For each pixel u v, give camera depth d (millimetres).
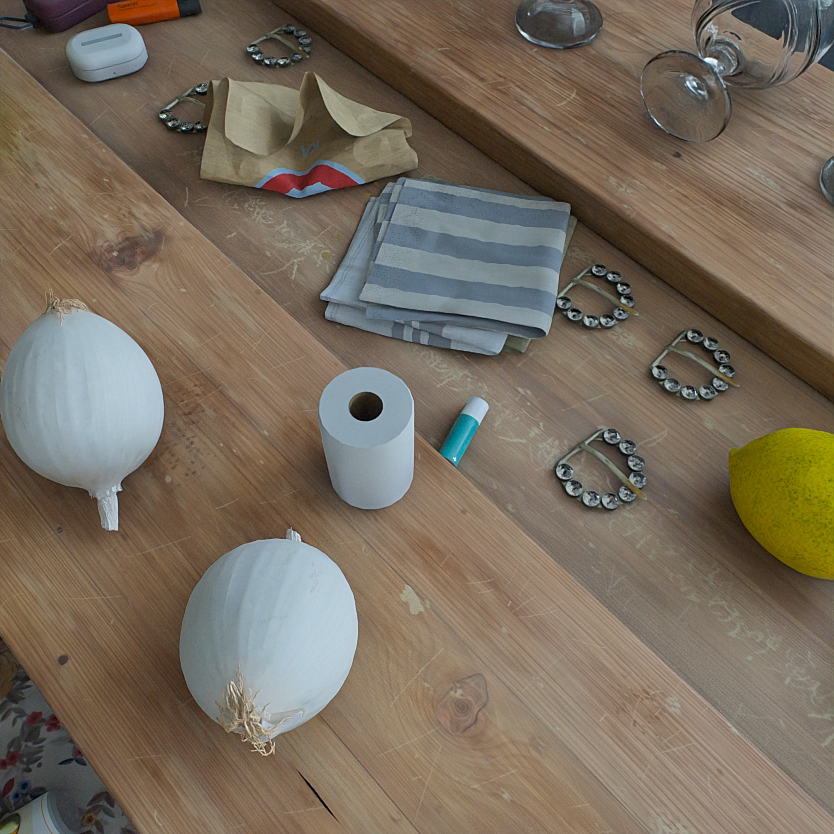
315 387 481
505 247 565
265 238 586
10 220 546
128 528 435
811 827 366
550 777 375
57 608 413
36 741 746
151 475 451
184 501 443
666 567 464
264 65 683
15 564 424
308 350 495
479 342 526
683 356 538
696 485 490
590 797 371
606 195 563
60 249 533
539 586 421
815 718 423
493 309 528
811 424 512
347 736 383
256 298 514
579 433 507
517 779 375
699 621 448
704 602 453
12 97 608
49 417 385
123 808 367
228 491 447
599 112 606
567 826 365
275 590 335
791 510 420
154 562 426
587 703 392
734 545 471
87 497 444
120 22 698
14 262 527
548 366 532
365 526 437
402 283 549
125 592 417
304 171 610
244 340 498
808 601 454
